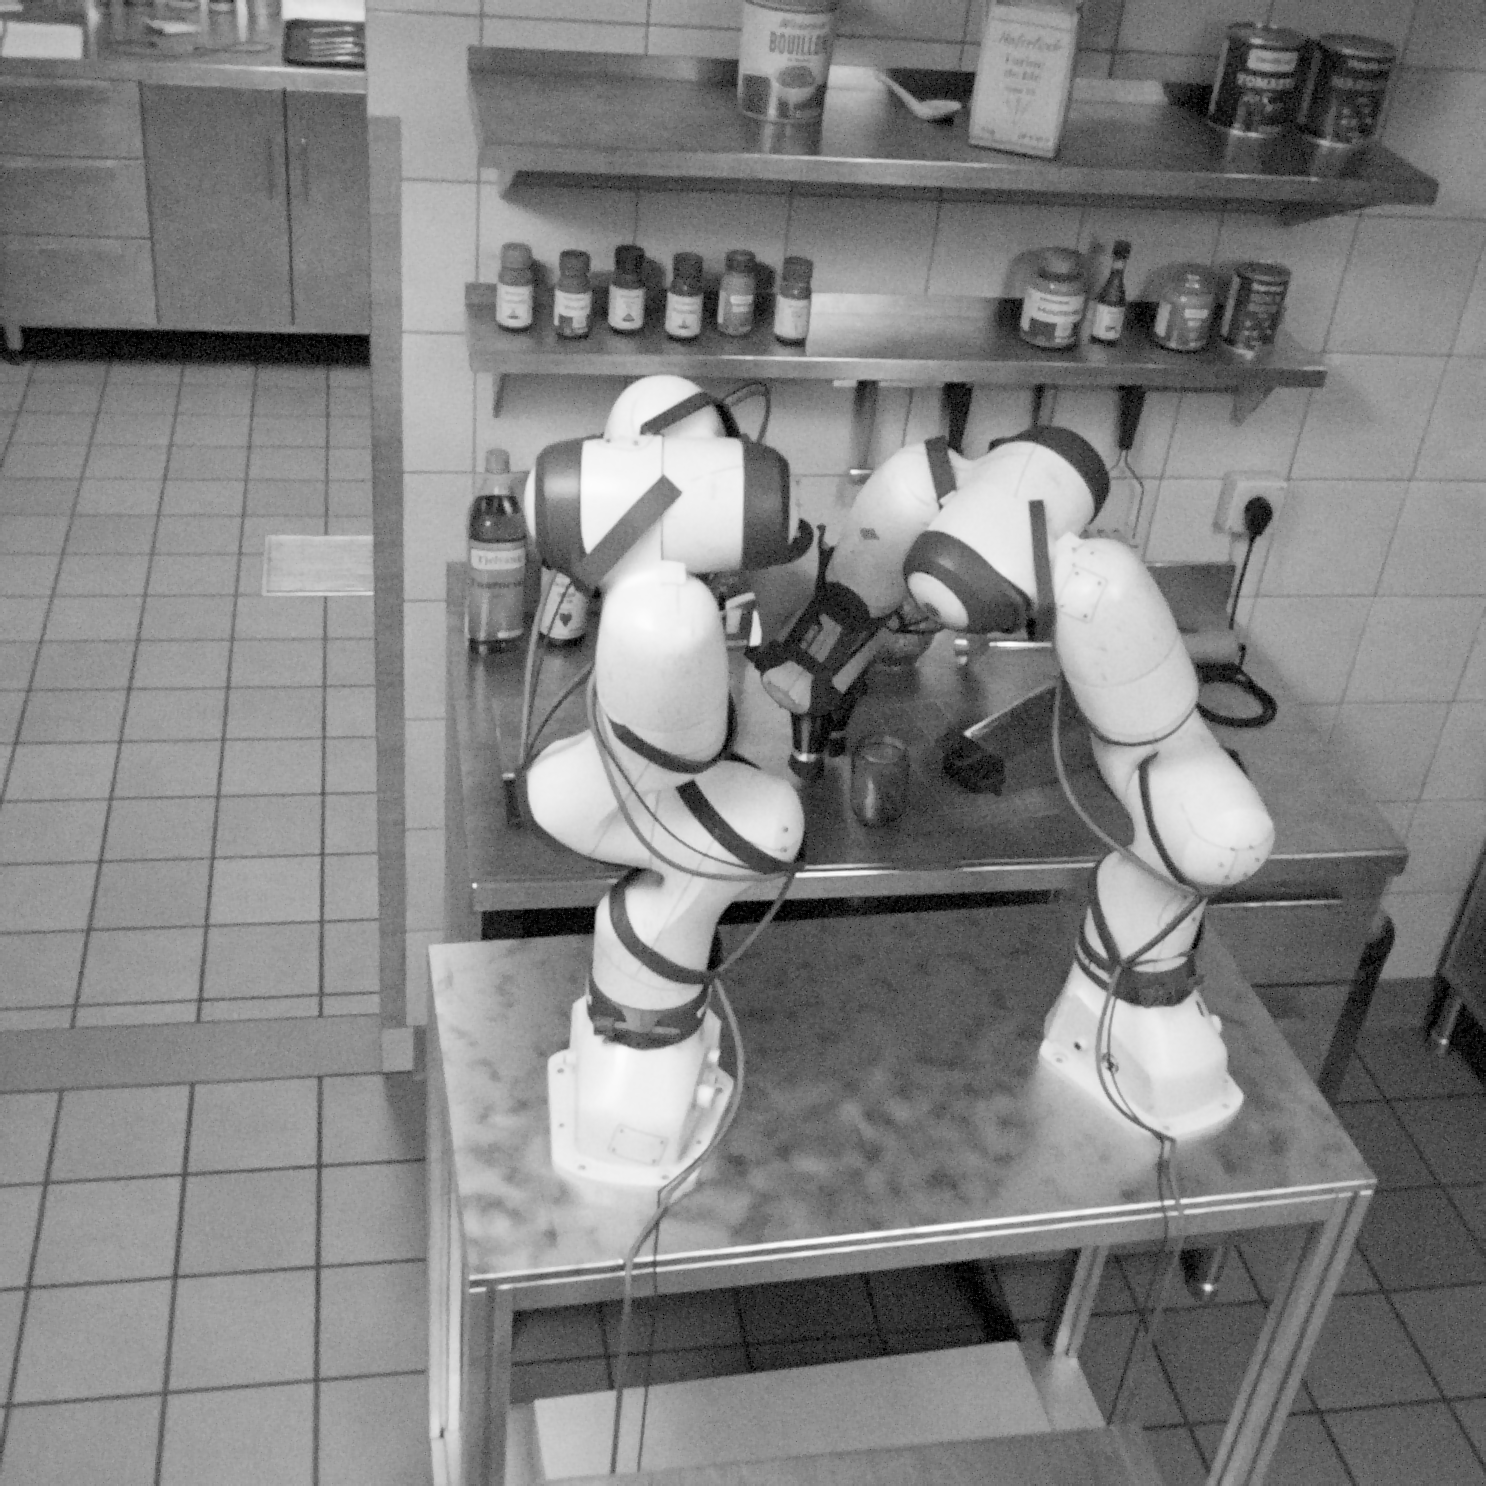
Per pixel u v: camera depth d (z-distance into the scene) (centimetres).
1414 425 286.8
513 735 241.6
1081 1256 255.9
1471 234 270.8
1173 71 249.9
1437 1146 331.2
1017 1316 291.0
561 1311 283.8
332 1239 291.1
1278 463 286.4
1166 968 193.0
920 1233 179.8
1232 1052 204.8
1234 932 251.3
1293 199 230.4
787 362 245.8
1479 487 295.2
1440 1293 303.0
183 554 464.6
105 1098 311.2
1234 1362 287.6
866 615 189.3
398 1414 266.2
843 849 234.9
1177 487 285.5
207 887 358.8
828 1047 199.5
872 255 256.7
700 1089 184.0
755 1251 176.1
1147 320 268.8
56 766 386.5
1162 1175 188.4
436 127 237.3
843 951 212.9
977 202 255.3
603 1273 173.2
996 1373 250.8
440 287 248.7
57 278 530.9
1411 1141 331.8
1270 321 259.7
